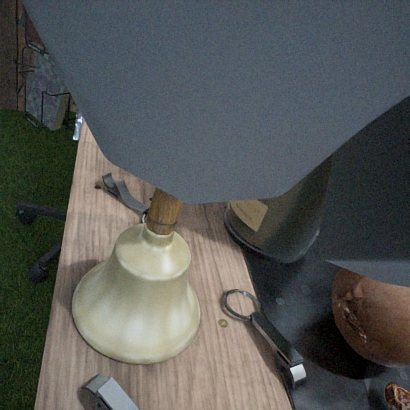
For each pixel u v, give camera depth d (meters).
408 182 0.054
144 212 0.326
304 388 0.243
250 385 0.235
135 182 0.363
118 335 0.223
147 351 0.225
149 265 0.211
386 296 0.233
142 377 0.221
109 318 0.225
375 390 0.256
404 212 0.052
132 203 0.332
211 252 0.317
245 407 0.223
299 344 0.268
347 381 0.255
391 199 0.056
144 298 0.217
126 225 0.315
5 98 2.079
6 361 1.112
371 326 0.236
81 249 0.282
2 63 1.966
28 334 1.180
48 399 0.199
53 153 1.925
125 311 0.221
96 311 0.229
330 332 0.284
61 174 1.831
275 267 0.323
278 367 0.247
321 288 0.318
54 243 1.498
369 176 0.064
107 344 0.223
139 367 0.225
